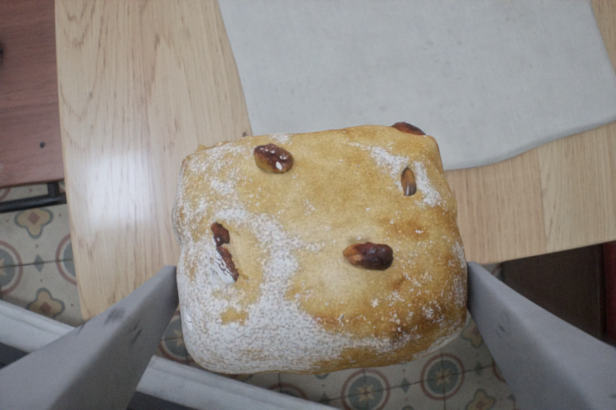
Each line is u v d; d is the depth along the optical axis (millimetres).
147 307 135
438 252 145
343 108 487
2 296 1106
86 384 95
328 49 486
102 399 102
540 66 527
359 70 491
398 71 498
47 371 92
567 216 532
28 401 81
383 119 494
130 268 453
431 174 153
